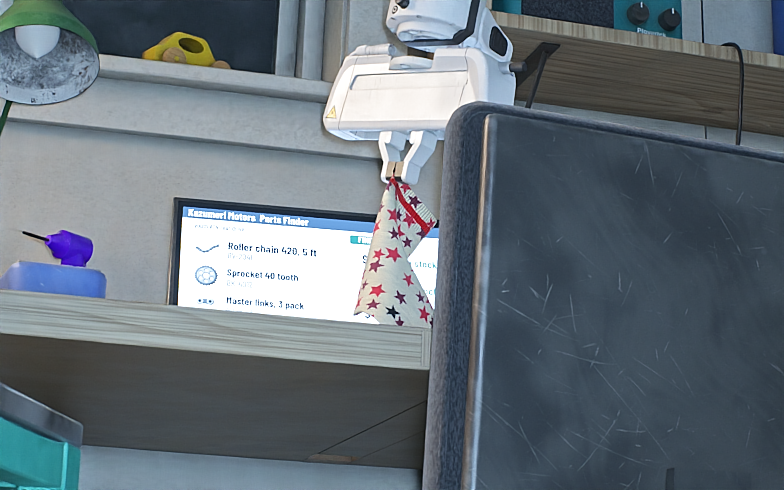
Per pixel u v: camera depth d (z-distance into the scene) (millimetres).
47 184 1969
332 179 2070
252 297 1720
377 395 1420
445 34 1438
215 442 1804
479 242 1161
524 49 1979
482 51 1391
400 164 1434
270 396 1450
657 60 1995
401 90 1447
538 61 2009
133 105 2005
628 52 1973
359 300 1372
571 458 1156
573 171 1191
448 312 1171
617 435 1173
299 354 1252
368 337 1270
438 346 1170
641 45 1952
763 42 2299
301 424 1626
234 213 1774
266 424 1637
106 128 1991
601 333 1180
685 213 1221
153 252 1984
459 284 1176
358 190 2075
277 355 1247
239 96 2046
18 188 1958
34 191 1962
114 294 1958
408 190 1449
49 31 1668
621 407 1177
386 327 1276
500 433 1139
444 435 1155
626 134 1248
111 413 1608
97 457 1904
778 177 1258
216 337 1238
